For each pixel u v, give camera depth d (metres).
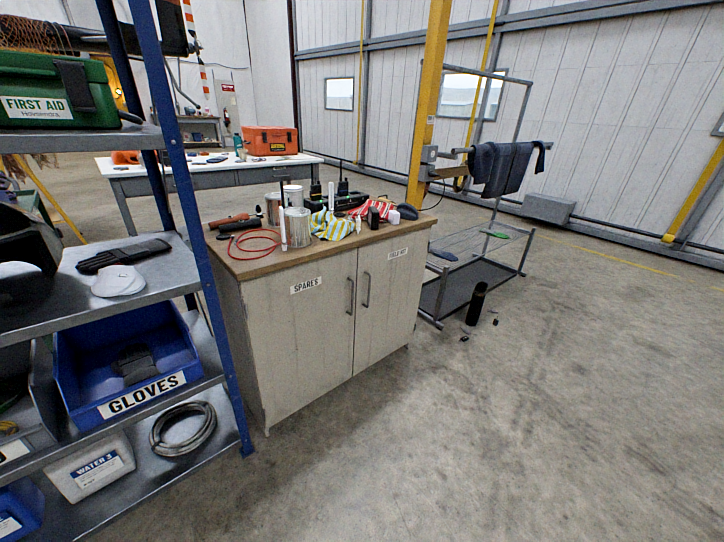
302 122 8.699
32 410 0.941
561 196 4.302
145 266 0.963
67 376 0.946
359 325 1.517
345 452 1.394
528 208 4.382
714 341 2.252
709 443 1.528
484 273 3.021
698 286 3.008
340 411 1.580
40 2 6.902
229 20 9.169
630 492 1.307
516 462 1.393
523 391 1.754
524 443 1.476
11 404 0.944
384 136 6.496
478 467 1.365
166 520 1.141
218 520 1.148
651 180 3.567
